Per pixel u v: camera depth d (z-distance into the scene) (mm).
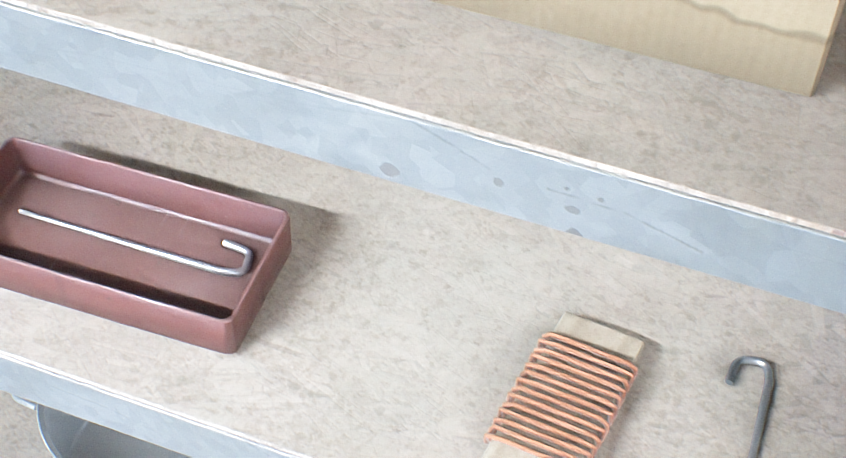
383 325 1015
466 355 999
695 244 662
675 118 671
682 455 948
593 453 934
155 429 989
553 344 982
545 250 1064
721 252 659
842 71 694
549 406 947
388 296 1033
